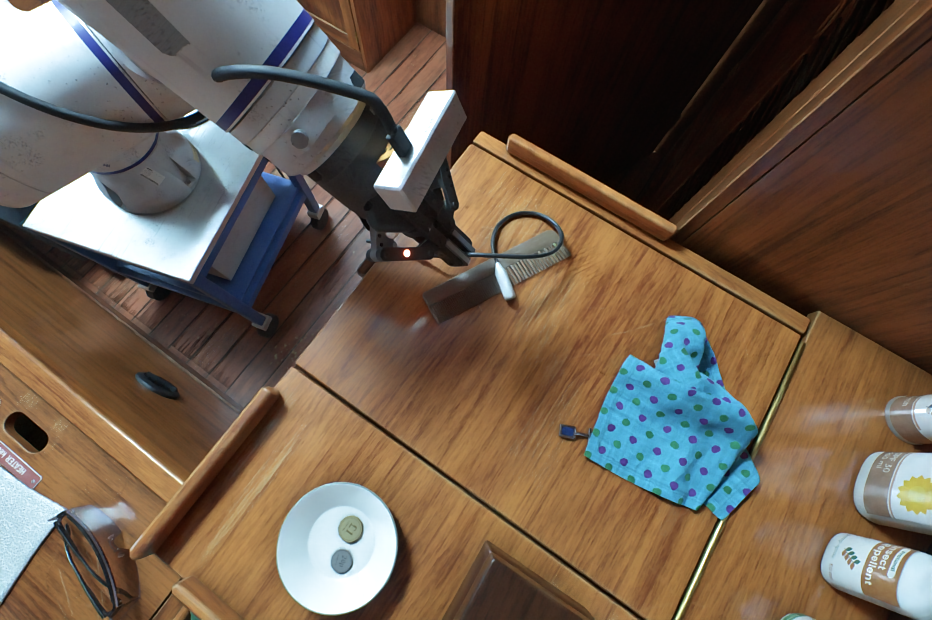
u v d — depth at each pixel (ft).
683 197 2.050
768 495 1.361
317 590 1.221
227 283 3.409
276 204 3.619
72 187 2.856
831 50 1.253
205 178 2.890
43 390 2.023
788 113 1.212
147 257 2.719
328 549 1.275
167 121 1.155
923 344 1.408
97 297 4.030
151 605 1.840
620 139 3.703
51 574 1.868
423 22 5.120
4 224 4.284
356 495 1.288
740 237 1.489
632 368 1.384
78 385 2.111
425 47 5.060
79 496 1.959
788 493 1.363
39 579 1.862
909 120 0.942
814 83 1.158
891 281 1.288
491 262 1.561
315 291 4.164
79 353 2.555
